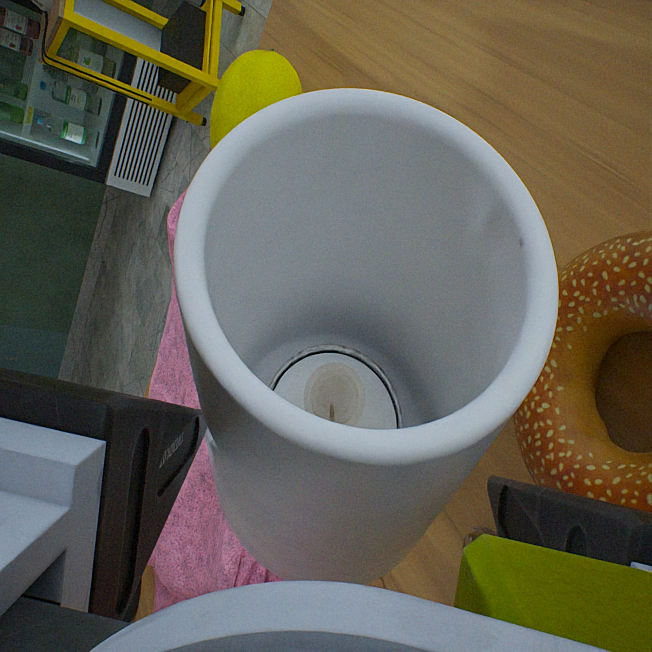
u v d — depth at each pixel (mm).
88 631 51
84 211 3521
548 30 284
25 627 50
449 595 298
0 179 3221
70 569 65
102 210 3564
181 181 2761
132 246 3257
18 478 62
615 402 240
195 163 2645
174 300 503
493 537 50
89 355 3739
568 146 269
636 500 196
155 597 553
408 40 366
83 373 3810
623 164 247
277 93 410
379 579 339
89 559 70
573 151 267
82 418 70
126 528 84
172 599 531
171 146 2918
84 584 70
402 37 371
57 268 3625
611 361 243
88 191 3472
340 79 422
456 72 330
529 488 102
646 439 229
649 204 237
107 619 53
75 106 2830
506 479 117
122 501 78
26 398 70
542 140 280
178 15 2305
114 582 80
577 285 224
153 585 601
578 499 83
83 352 3862
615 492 203
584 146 262
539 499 96
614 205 248
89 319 3825
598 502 78
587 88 264
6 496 62
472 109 318
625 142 247
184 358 477
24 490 63
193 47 2287
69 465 62
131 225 3310
